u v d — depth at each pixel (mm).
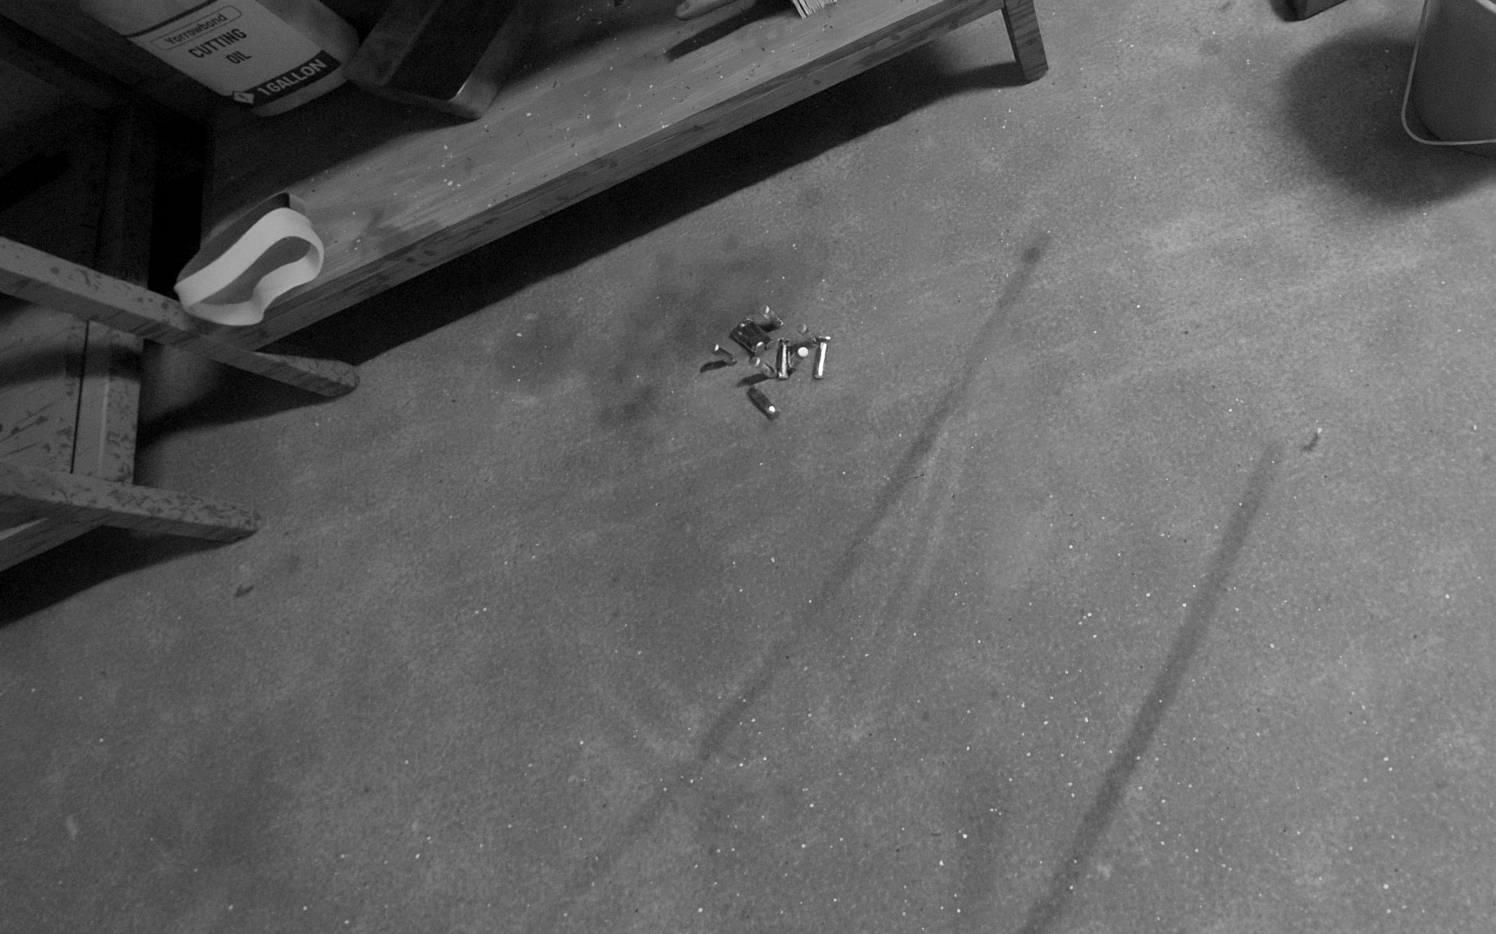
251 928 980
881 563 1008
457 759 1011
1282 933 802
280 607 1134
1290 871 820
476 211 1048
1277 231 1078
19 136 1276
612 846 942
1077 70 1233
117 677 1139
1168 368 1035
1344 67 1152
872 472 1054
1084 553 969
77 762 1102
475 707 1032
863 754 931
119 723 1112
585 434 1150
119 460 1050
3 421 1059
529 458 1152
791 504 1057
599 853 941
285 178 1134
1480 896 786
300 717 1069
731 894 901
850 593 1001
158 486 1249
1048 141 1195
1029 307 1101
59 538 1027
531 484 1136
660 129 1045
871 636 978
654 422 1138
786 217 1227
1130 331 1063
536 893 938
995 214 1165
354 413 1235
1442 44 948
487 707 1029
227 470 1238
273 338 1095
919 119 1251
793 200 1237
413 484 1170
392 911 958
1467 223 1036
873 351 1118
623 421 1147
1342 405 980
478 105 1095
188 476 1246
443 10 1204
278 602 1138
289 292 1054
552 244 1288
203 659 1126
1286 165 1112
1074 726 903
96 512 1012
